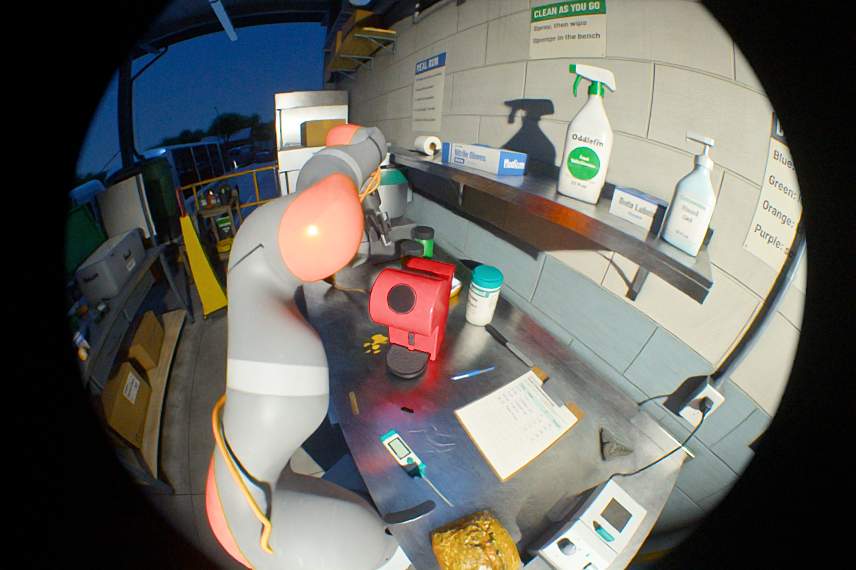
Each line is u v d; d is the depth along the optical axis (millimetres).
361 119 1995
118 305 606
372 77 1599
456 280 1015
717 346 285
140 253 972
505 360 721
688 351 356
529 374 666
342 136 546
